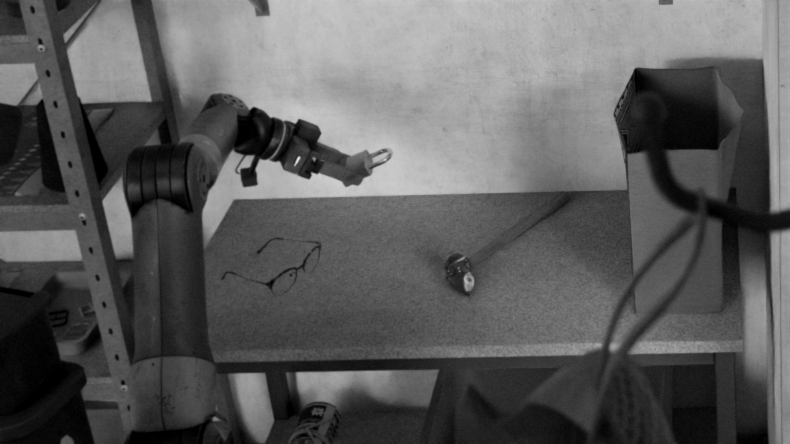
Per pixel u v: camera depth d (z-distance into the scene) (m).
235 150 2.228
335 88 2.479
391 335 2.170
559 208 2.498
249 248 2.416
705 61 2.444
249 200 2.566
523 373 2.611
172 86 2.484
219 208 2.585
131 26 2.438
